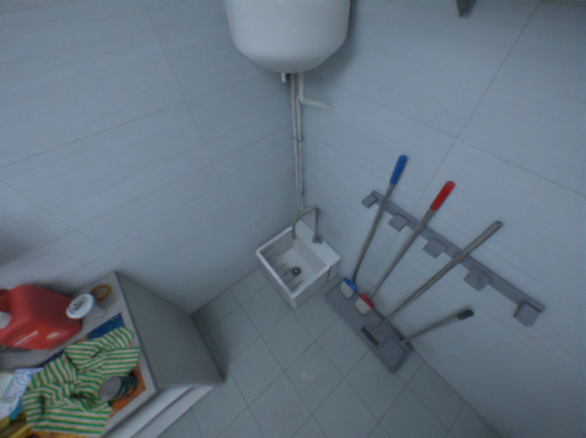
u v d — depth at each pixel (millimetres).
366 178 1063
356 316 1755
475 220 760
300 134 1242
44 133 667
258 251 1801
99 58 646
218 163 1119
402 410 1443
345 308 1793
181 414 1360
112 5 603
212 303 1883
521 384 1000
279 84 1068
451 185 672
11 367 872
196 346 1505
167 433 1412
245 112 1044
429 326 1322
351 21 725
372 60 740
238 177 1260
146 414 1085
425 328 1367
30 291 831
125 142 813
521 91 513
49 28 561
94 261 1015
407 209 969
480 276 807
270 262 2050
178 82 804
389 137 846
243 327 1765
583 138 479
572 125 481
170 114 850
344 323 1761
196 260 1464
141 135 831
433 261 1014
